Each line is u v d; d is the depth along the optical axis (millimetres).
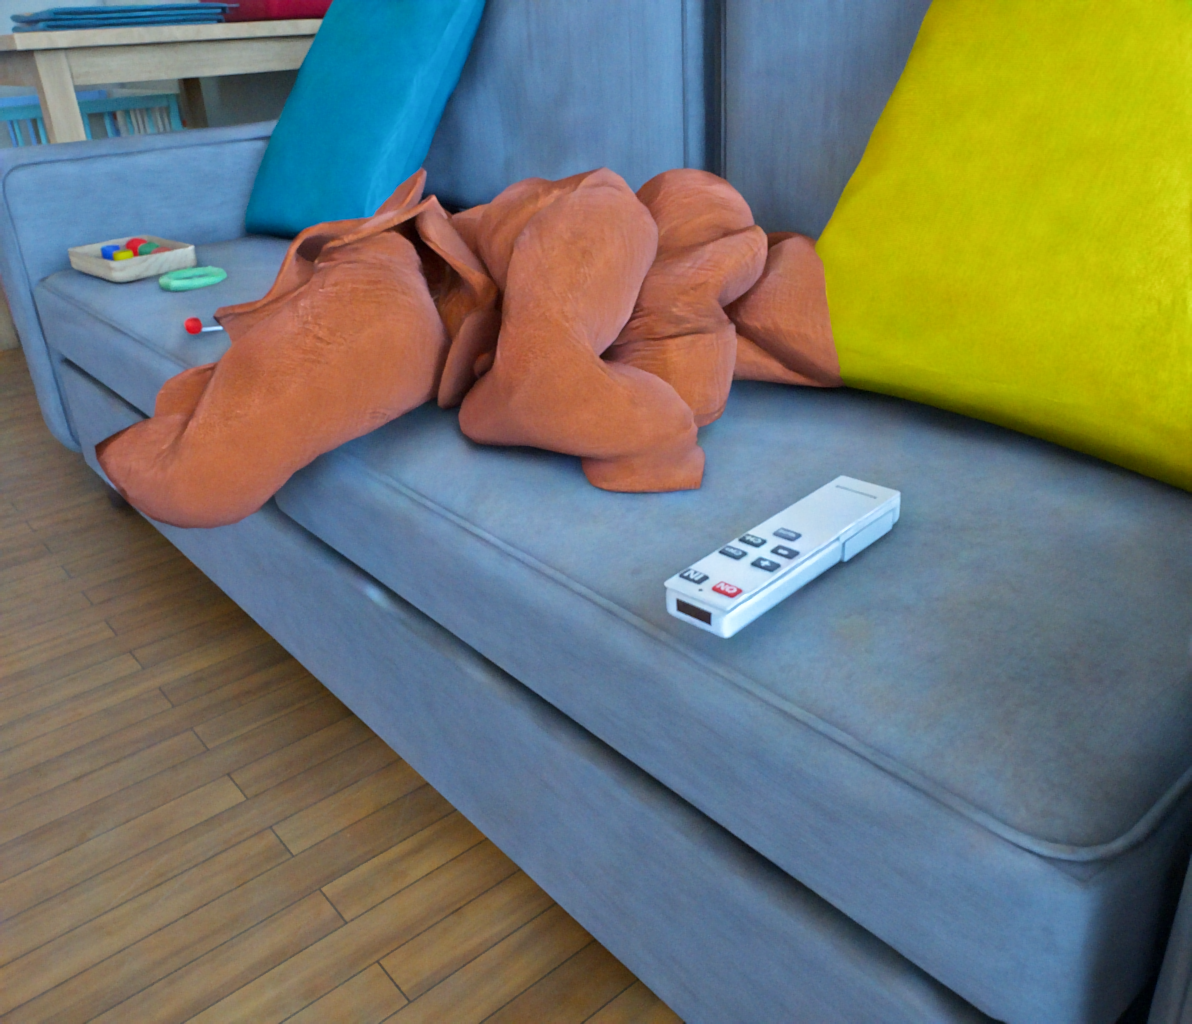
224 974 902
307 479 886
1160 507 637
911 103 805
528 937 921
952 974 458
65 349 1469
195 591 1532
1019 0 767
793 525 595
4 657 1392
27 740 1222
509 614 676
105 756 1187
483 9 1417
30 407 2361
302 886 990
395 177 1405
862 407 833
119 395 1424
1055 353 672
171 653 1380
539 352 674
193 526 804
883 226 779
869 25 1003
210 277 1339
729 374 795
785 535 580
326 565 957
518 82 1444
